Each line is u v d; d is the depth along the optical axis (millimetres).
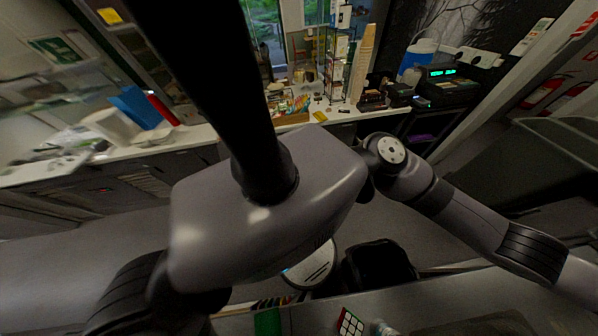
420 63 1210
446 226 267
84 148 1176
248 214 153
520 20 770
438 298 421
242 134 84
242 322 431
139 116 1177
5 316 1191
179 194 180
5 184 945
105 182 1296
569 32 656
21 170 1036
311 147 212
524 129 884
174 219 160
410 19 1442
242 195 170
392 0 1612
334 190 163
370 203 1545
